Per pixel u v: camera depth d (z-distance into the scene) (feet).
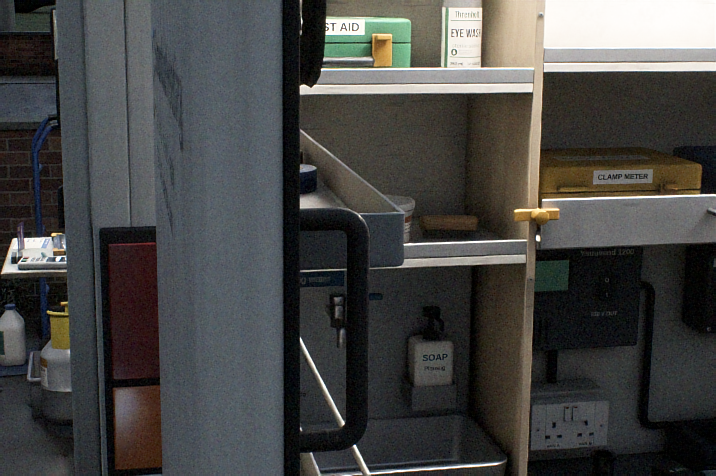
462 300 6.878
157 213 4.603
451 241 6.317
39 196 17.548
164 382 4.338
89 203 7.038
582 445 7.129
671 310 7.481
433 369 6.700
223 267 2.138
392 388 6.898
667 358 7.543
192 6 2.046
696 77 7.201
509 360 6.353
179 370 2.930
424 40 6.812
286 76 2.095
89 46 5.110
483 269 6.740
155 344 5.370
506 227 6.328
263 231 2.139
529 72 5.846
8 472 14.357
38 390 16.095
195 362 2.189
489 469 6.251
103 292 5.296
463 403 7.009
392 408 6.923
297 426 2.226
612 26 7.027
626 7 7.022
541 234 6.004
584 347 7.138
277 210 2.139
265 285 2.159
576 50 5.873
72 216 7.025
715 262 7.144
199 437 2.206
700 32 7.149
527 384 6.181
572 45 7.000
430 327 6.733
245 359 2.180
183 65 2.288
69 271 7.091
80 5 6.801
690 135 7.269
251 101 2.088
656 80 7.152
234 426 2.202
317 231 2.483
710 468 7.141
